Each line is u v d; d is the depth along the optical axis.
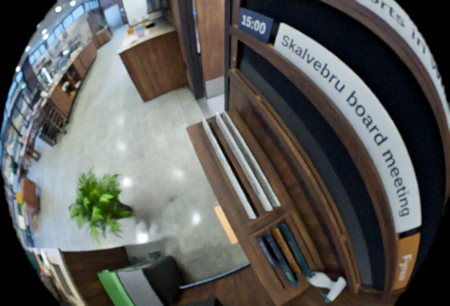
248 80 0.412
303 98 0.267
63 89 1.567
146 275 0.561
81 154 1.481
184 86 1.982
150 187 1.353
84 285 0.253
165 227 1.191
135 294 0.457
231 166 0.539
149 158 1.490
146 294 0.476
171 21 1.240
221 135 0.594
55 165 1.352
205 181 1.402
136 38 1.152
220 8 0.845
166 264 0.877
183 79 1.889
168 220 1.223
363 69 0.114
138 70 1.389
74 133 1.655
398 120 0.087
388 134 0.098
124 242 1.068
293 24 0.179
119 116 1.764
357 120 0.143
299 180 0.423
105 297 0.344
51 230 0.780
